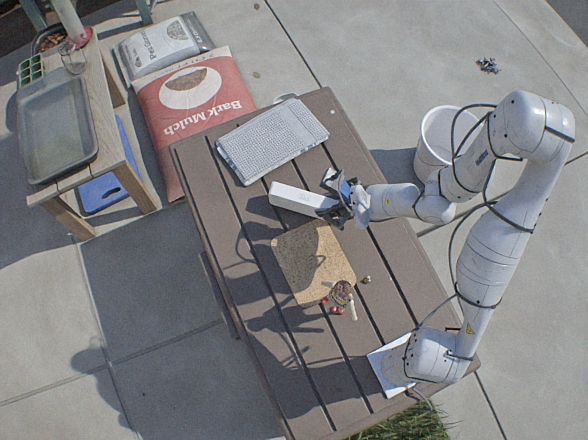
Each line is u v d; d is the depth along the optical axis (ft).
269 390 3.298
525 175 1.947
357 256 3.654
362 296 3.539
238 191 3.859
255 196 3.843
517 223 1.898
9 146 6.207
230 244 3.690
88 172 4.309
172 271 5.495
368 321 3.465
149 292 5.396
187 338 5.199
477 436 4.738
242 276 3.594
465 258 2.087
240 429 4.818
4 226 5.707
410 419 4.704
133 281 5.444
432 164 5.357
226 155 3.926
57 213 4.755
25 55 6.943
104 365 5.065
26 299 5.326
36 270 5.475
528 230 1.887
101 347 5.136
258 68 6.630
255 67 6.638
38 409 4.800
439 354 2.292
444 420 4.829
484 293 2.045
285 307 3.506
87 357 5.080
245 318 3.474
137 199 5.337
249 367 5.085
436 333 2.377
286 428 3.191
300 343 3.405
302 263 3.625
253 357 3.391
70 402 4.861
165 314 5.300
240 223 3.783
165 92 5.979
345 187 3.207
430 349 2.303
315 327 3.450
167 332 5.221
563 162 1.735
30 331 5.170
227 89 5.993
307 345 3.400
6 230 5.684
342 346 3.398
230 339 5.202
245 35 6.898
